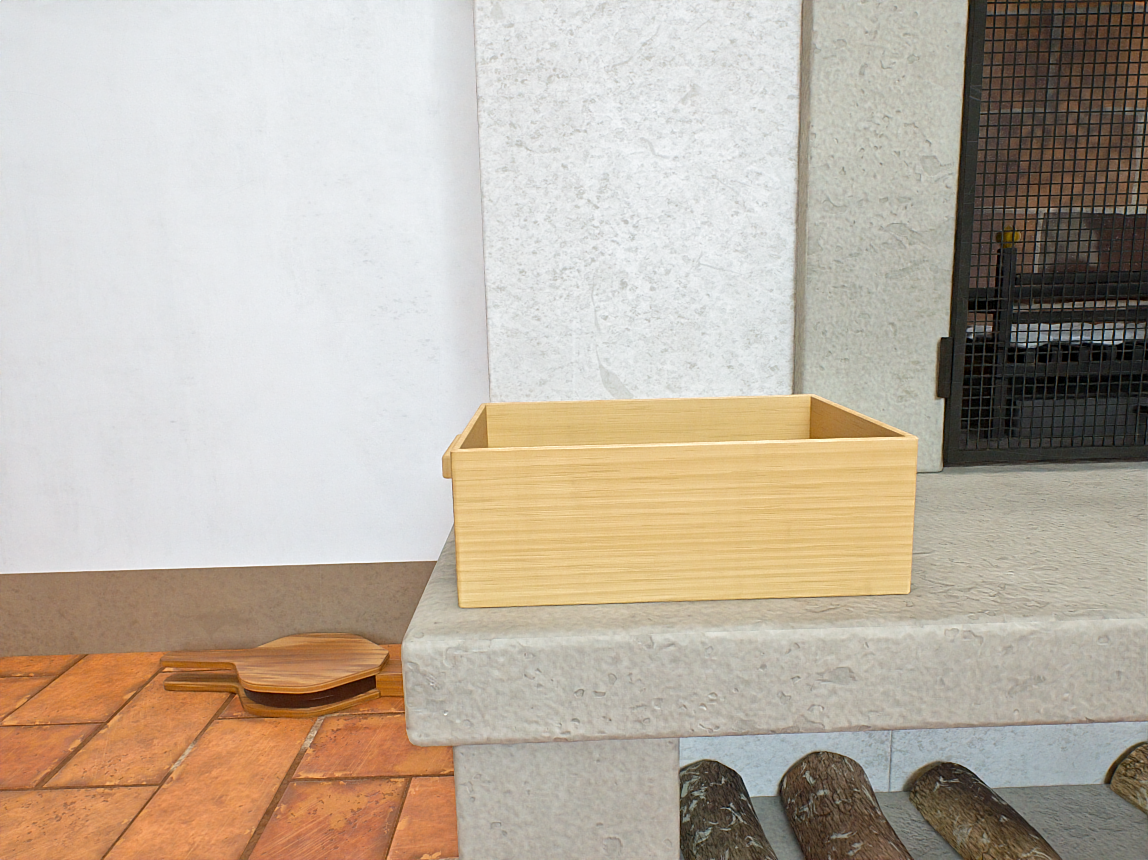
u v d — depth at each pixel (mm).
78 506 1163
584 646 388
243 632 1203
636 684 391
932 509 580
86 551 1175
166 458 1154
